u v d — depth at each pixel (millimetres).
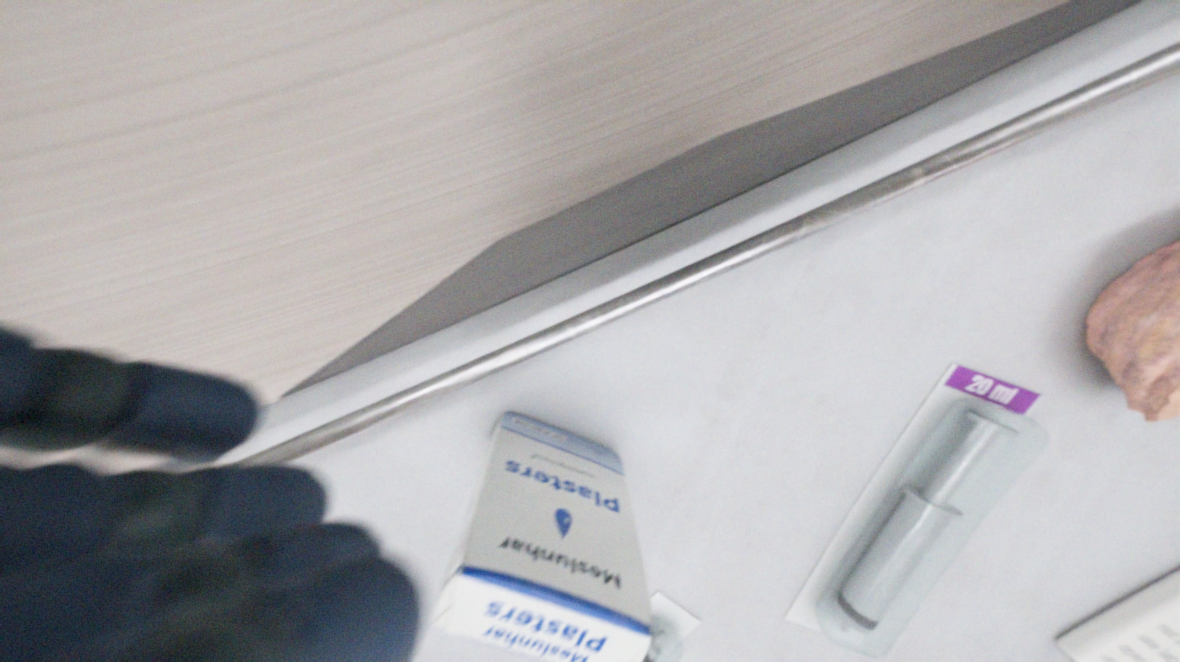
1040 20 309
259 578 53
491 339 232
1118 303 231
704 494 266
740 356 242
